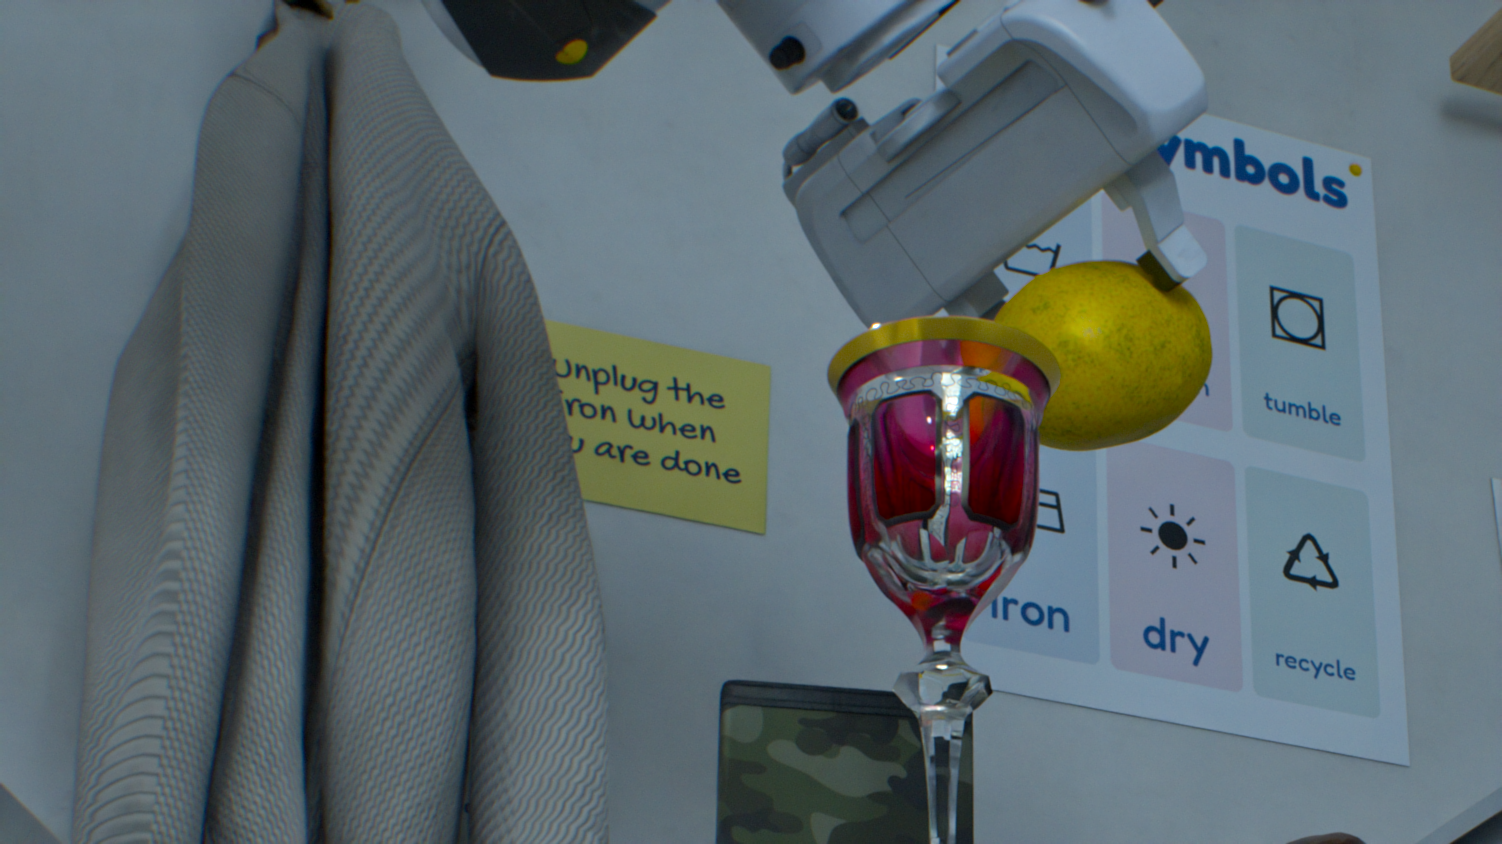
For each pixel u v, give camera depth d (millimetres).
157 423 1478
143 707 1313
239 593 1364
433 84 1805
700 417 1807
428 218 1575
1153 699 1878
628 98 1862
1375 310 2060
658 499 1777
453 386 1458
